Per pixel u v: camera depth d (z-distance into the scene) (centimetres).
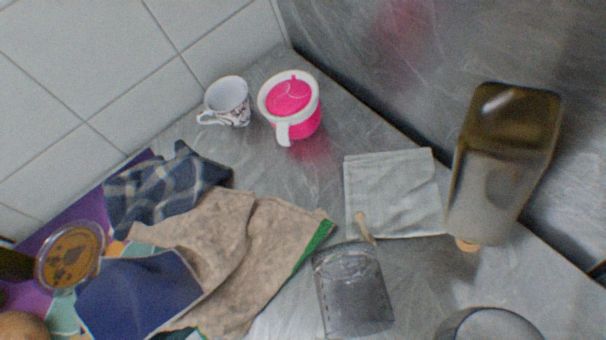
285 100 58.5
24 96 57.7
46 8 52.5
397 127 63.9
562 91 32.3
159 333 54.2
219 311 49.2
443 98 47.3
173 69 69.7
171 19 63.8
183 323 50.8
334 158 61.3
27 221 71.1
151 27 62.6
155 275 51.5
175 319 49.2
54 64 57.4
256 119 69.7
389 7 44.0
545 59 31.6
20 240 69.7
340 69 67.3
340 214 56.3
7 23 50.9
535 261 46.7
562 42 29.3
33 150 63.6
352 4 50.0
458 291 47.2
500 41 34.2
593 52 27.9
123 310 55.7
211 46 71.5
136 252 61.9
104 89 64.4
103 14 57.2
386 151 59.6
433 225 51.3
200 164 59.7
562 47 29.6
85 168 71.5
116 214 61.6
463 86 42.6
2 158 61.4
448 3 36.2
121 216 61.7
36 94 58.5
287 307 51.6
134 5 59.0
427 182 54.8
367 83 62.1
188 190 59.0
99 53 60.3
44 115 61.1
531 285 45.6
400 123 62.0
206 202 57.2
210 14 67.4
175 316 49.1
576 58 29.3
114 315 55.6
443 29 39.1
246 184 63.2
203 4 65.5
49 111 61.2
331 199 57.9
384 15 45.9
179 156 68.8
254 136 67.8
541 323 43.5
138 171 67.6
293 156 63.6
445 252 49.9
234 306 50.5
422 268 49.6
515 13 31.0
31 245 68.3
